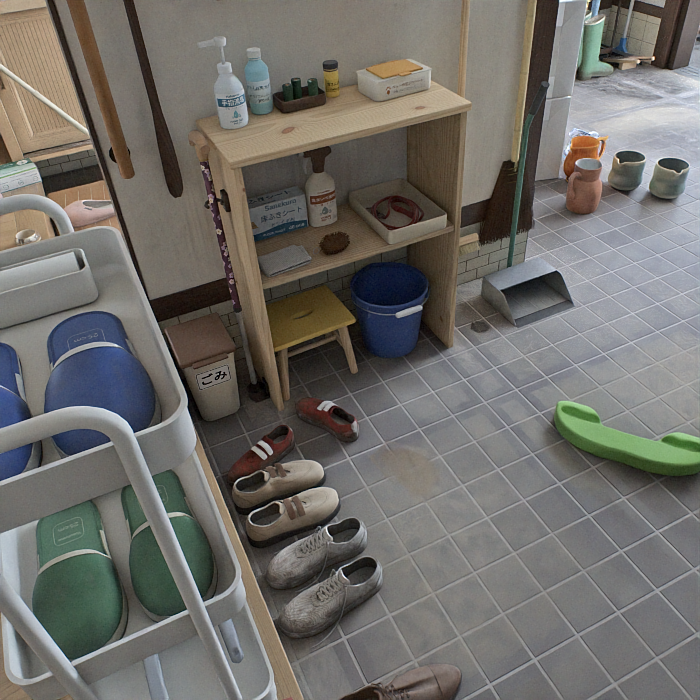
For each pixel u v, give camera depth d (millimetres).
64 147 2905
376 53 1781
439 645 1434
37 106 2791
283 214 1854
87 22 1380
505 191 2225
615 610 1474
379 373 2108
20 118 2781
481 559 1586
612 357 2107
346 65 1764
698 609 1464
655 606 1475
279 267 1735
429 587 1538
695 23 3922
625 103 3699
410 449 1860
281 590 1553
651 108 3627
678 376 2026
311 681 1390
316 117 1630
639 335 2182
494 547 1609
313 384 2085
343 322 1961
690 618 1450
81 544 897
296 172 1884
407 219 1908
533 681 1366
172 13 1507
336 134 1543
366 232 1872
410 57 1832
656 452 1747
